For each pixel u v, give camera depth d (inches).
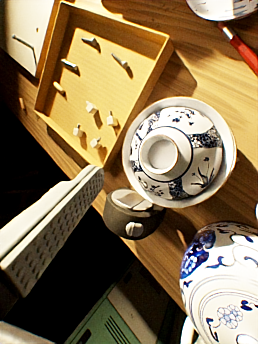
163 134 4.27
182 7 6.56
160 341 23.90
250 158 5.84
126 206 6.20
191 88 6.67
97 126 9.49
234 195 6.22
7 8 12.71
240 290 3.69
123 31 7.93
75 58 9.93
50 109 11.83
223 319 3.77
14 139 78.63
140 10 7.54
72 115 10.59
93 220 53.51
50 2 9.88
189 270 4.72
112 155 8.60
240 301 3.61
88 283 58.20
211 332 4.01
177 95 7.01
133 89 7.97
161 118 4.91
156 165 4.87
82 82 9.81
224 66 5.99
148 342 23.06
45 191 62.43
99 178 4.03
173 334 24.55
